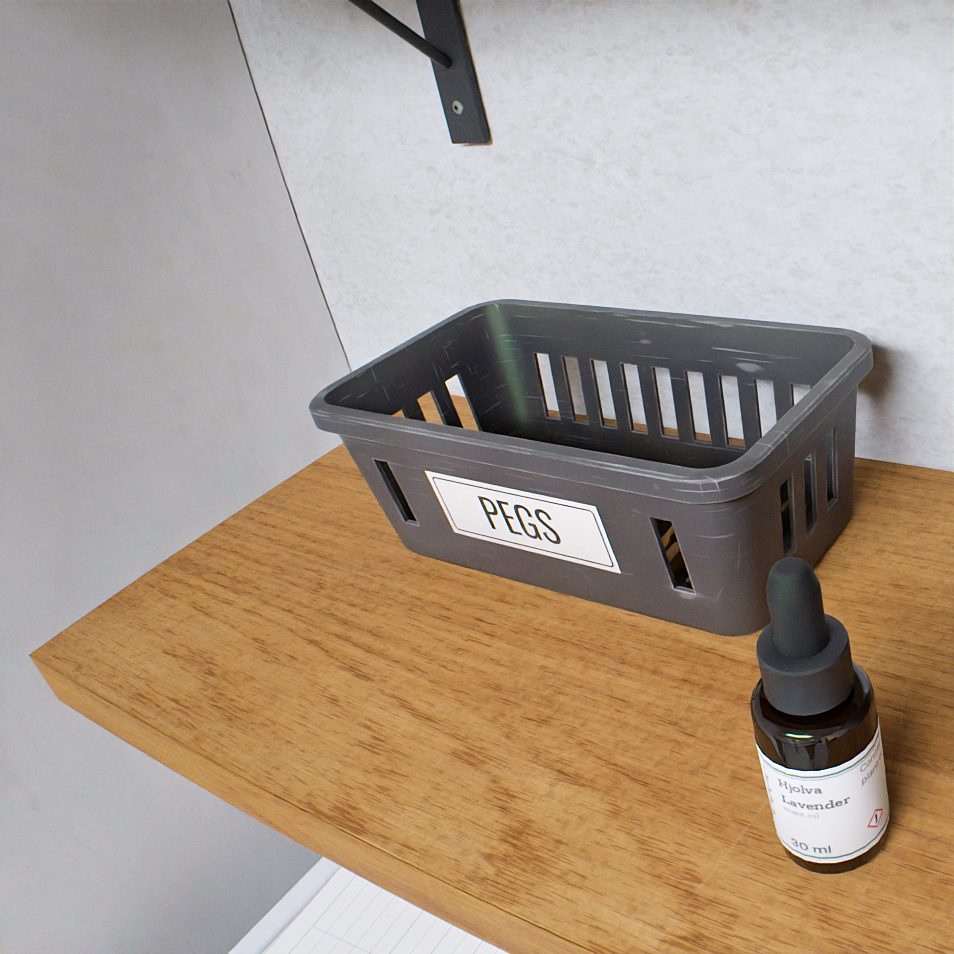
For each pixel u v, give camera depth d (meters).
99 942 0.482
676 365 0.433
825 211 0.407
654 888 0.270
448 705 0.341
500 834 0.290
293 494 0.485
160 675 0.366
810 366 0.403
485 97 0.449
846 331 0.392
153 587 0.422
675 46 0.395
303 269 0.562
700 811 0.293
